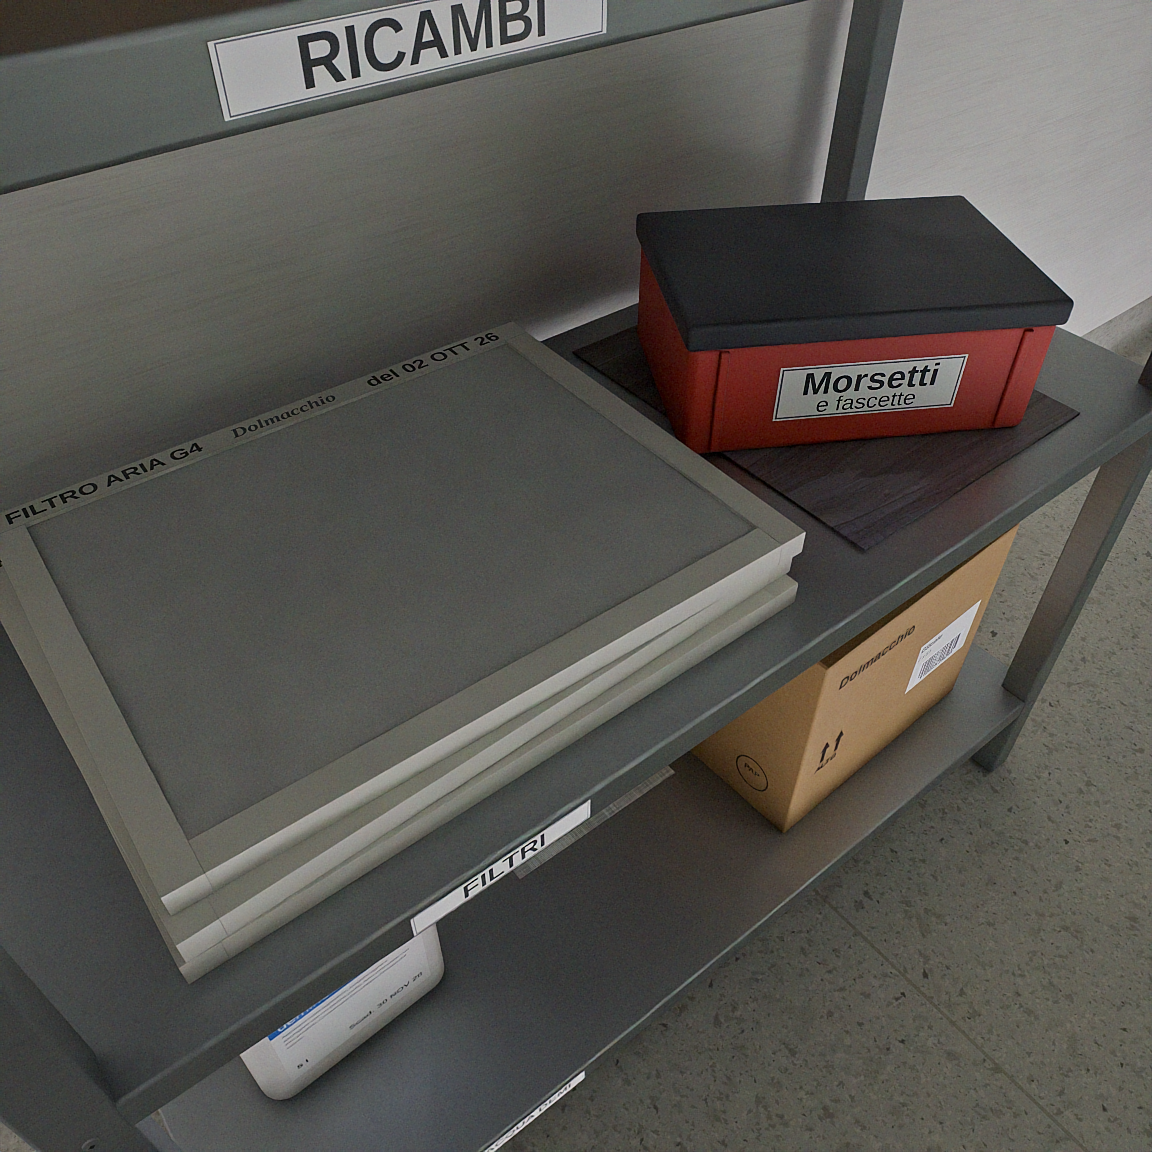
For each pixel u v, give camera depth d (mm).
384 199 780
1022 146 1331
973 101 1203
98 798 519
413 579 619
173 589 612
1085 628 1420
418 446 720
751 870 989
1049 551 1541
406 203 795
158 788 502
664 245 798
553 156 859
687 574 617
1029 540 1560
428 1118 821
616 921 950
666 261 778
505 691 549
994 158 1303
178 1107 825
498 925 947
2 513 661
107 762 514
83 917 508
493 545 642
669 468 700
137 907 512
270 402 818
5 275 638
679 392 769
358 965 506
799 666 653
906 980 1046
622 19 293
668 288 754
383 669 565
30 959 491
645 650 599
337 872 509
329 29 241
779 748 952
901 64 1080
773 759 969
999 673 1176
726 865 993
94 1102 426
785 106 1004
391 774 515
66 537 648
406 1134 811
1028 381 784
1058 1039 999
